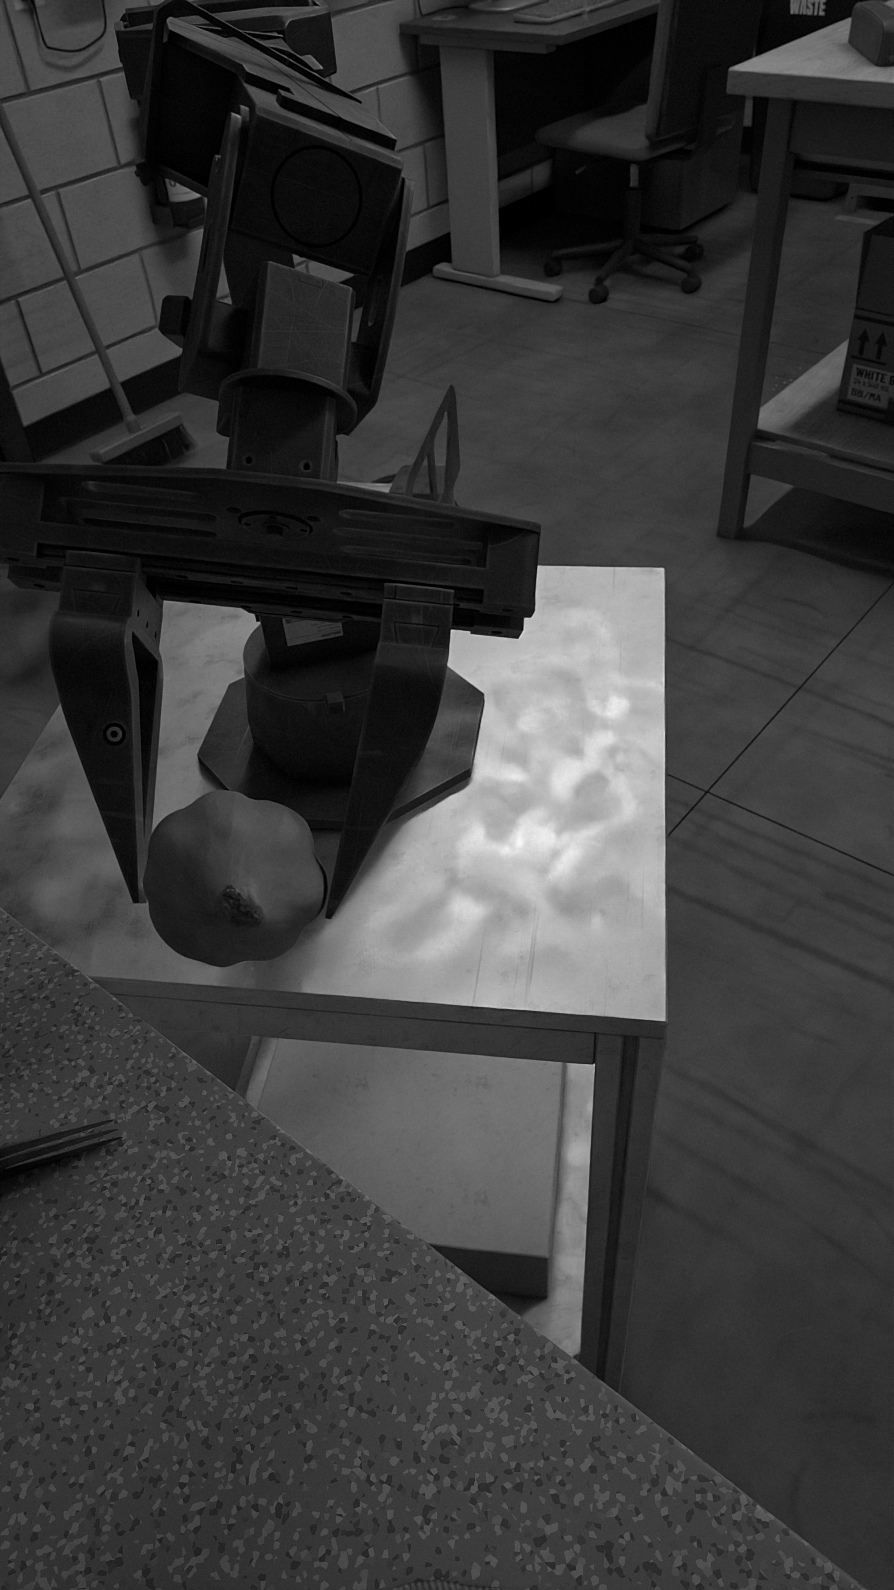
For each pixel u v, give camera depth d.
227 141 0.301
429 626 0.294
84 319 2.634
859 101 1.750
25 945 0.523
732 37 3.109
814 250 3.760
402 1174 1.128
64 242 2.768
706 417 2.891
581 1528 0.338
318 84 0.356
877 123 1.803
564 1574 0.329
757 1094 1.445
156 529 0.328
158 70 0.337
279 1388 0.372
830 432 2.263
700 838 1.788
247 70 0.324
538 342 3.329
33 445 2.923
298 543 0.327
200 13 0.332
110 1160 0.438
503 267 3.834
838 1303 1.248
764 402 2.933
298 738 0.747
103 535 0.290
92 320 2.642
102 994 0.499
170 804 0.777
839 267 3.627
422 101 3.505
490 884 0.703
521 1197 1.102
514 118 3.618
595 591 0.939
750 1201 1.341
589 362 3.197
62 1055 0.476
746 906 1.678
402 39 3.343
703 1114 1.429
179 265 3.054
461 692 0.835
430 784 0.762
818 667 2.094
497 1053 0.667
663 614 0.908
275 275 0.306
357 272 0.331
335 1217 0.415
